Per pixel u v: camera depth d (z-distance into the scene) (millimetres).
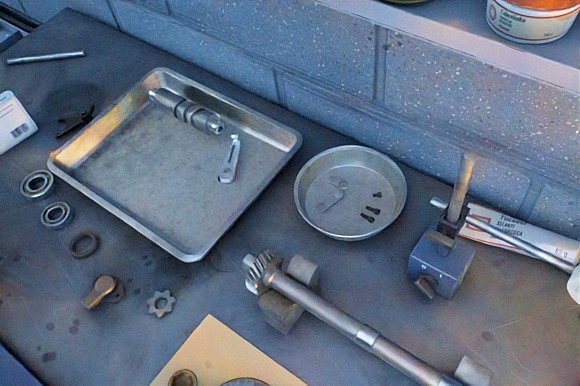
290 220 730
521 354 596
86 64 971
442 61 600
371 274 671
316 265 619
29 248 749
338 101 774
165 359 636
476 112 624
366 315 641
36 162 843
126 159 824
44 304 696
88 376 634
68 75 959
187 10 845
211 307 668
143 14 942
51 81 954
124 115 868
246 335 642
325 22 671
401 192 694
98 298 677
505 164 662
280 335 638
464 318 626
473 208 706
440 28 393
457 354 603
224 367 621
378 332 570
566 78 359
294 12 693
